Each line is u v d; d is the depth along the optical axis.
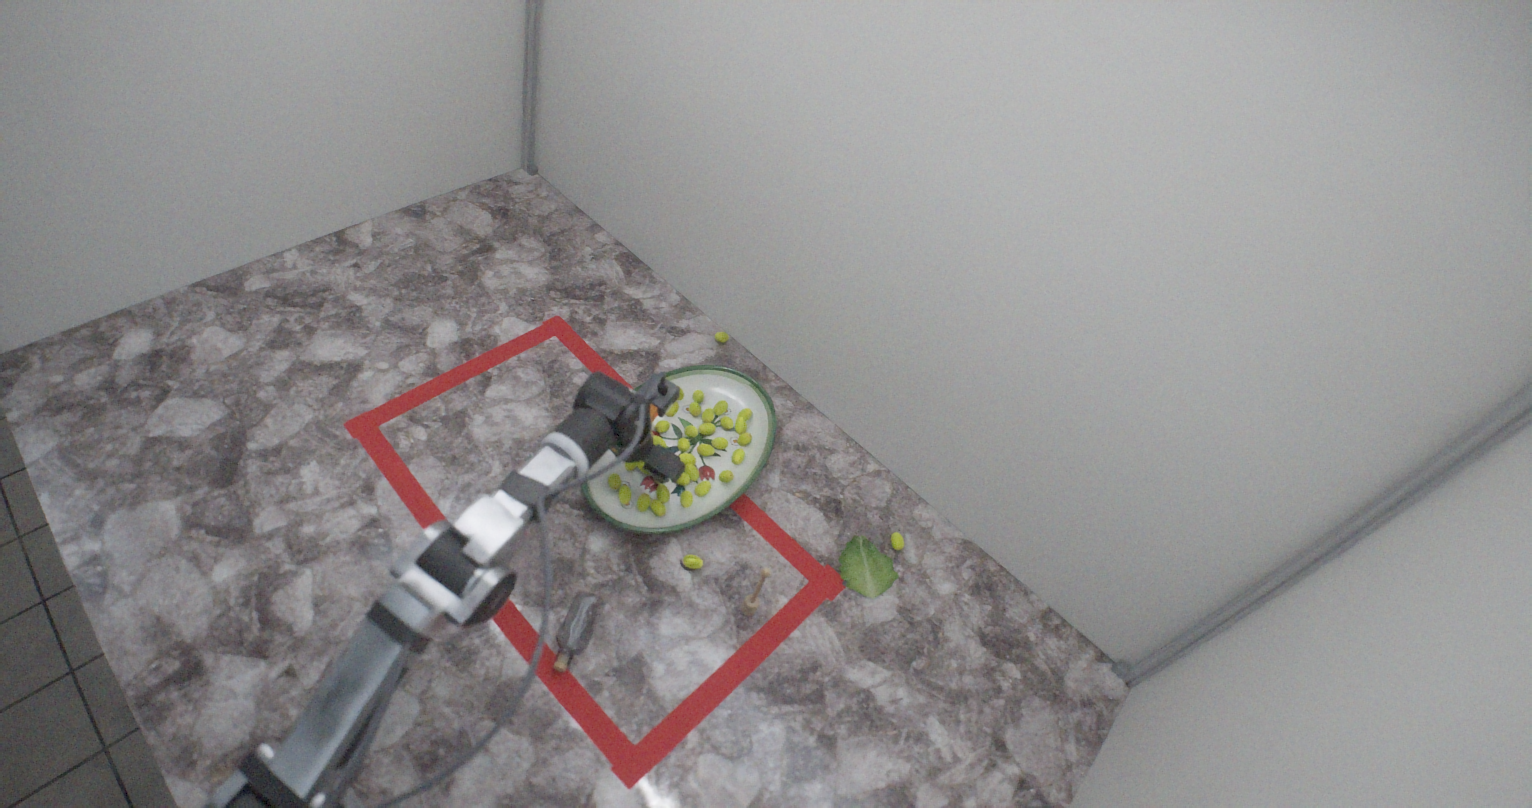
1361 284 0.623
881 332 1.074
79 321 0.993
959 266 0.933
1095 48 0.698
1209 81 0.640
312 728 0.571
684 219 1.261
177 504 0.860
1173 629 0.939
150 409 0.938
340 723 0.572
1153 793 0.706
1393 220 0.583
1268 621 0.765
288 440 0.965
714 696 0.879
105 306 1.012
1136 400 0.841
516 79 1.359
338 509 0.918
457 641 0.846
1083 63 0.713
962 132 0.844
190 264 1.083
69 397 0.915
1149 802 0.698
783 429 1.199
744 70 1.023
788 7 0.924
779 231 1.122
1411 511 0.643
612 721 0.829
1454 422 0.612
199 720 0.709
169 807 1.234
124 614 0.756
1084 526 0.973
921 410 1.088
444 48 1.198
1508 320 0.552
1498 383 0.575
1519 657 0.397
